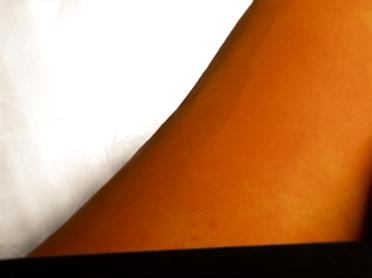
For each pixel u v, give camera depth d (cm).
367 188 10.8
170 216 10.2
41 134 19.5
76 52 20.1
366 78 11.5
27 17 20.0
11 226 19.0
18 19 19.9
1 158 19.2
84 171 19.6
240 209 10.2
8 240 18.9
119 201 10.9
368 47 11.7
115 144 19.9
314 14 11.9
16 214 19.1
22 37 19.9
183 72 20.6
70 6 20.2
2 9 19.9
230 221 10.1
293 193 10.4
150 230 10.1
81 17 20.3
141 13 20.6
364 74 11.5
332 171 10.7
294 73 11.4
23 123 19.5
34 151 19.4
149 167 11.2
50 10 20.1
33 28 19.9
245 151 10.7
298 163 10.6
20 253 19.0
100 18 20.4
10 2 19.9
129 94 20.2
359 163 10.9
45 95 19.7
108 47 20.3
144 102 20.2
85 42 20.2
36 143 19.5
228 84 11.7
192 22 20.9
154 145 11.7
